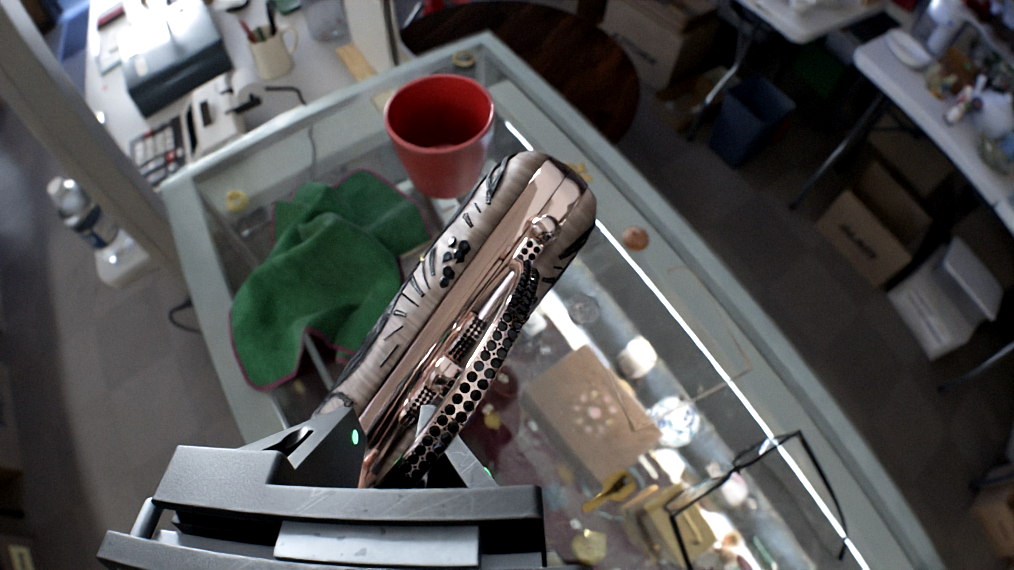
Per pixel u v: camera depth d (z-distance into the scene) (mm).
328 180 1559
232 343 423
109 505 1146
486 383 117
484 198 197
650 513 472
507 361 874
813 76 2093
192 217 504
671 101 1954
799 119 2005
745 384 461
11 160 1798
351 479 133
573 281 1568
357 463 140
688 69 1994
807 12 1134
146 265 739
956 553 1117
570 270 1586
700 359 1458
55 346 1368
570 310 693
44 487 1133
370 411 189
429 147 536
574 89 1346
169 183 527
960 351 1481
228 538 93
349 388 196
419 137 518
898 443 1320
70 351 1366
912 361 1461
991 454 1276
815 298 1570
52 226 1608
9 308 1420
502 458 811
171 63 838
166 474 91
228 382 420
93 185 482
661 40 1824
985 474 1242
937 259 1437
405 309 198
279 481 93
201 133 771
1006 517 1031
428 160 433
